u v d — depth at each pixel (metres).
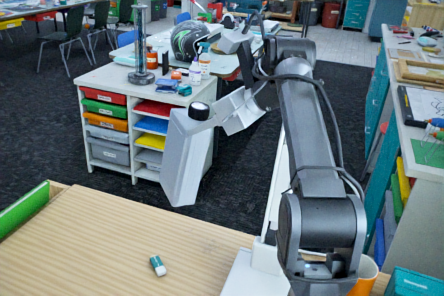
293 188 0.432
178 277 0.864
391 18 6.278
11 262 0.874
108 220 1.021
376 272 0.793
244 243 0.974
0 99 3.465
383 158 1.907
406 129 1.515
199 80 2.178
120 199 1.105
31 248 0.916
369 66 5.169
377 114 2.571
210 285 0.850
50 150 2.723
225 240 0.980
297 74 0.515
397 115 1.662
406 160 1.293
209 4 3.819
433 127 1.455
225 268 0.896
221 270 0.890
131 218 1.034
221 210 2.235
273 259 0.761
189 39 2.394
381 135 2.368
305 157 0.439
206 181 2.492
